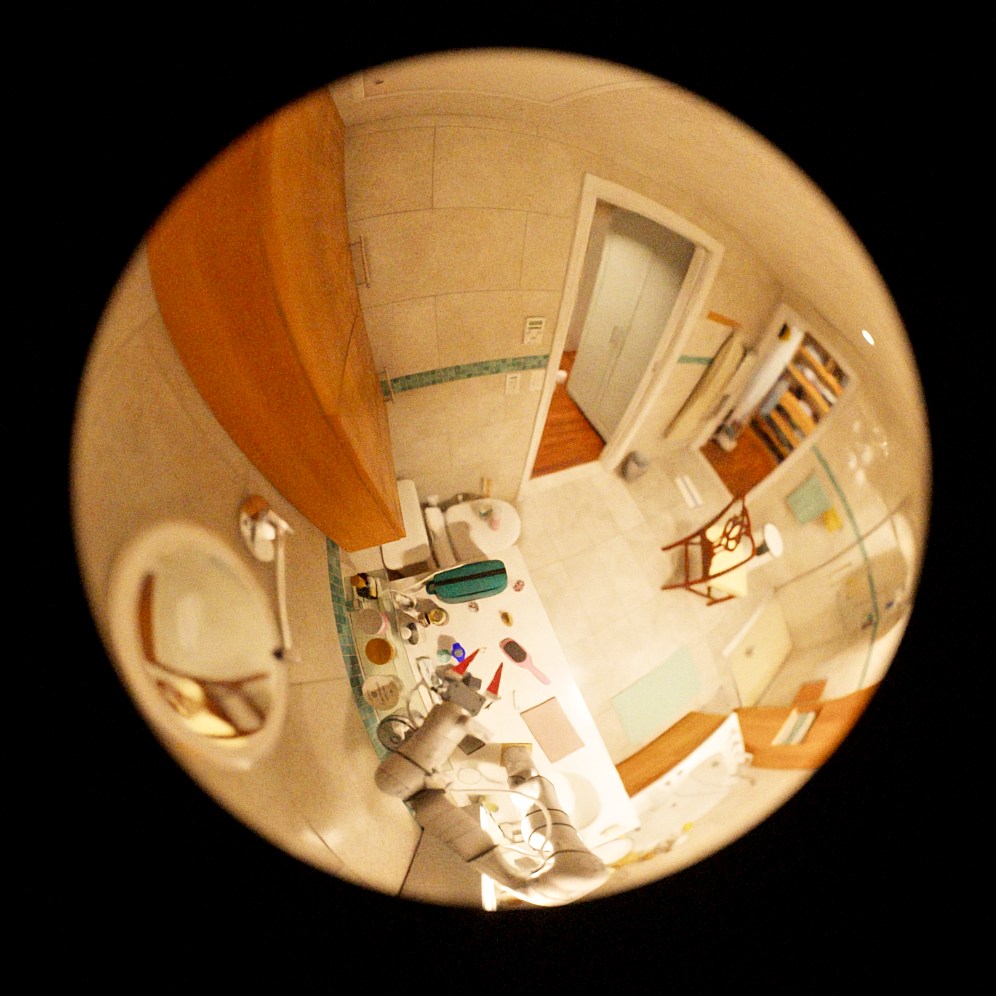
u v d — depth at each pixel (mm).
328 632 399
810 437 1176
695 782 558
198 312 108
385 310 693
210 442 207
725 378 1550
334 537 574
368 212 405
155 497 97
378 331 743
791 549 1477
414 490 1211
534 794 300
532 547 1922
